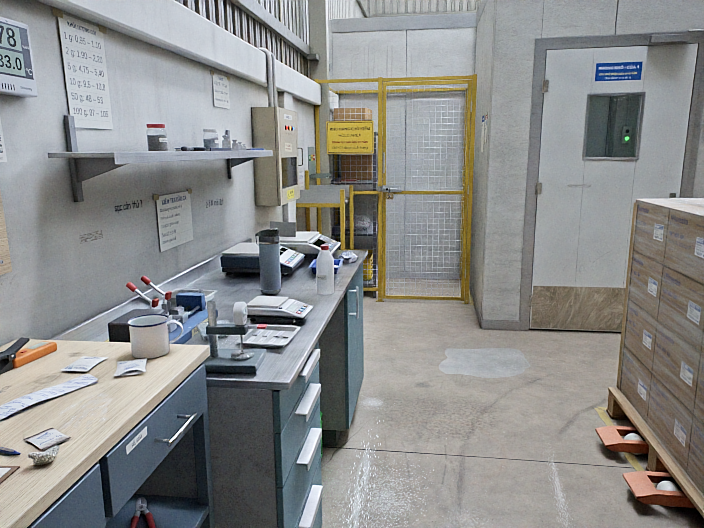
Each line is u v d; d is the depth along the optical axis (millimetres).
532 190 4131
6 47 1311
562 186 4098
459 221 5934
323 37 4786
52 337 1519
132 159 1536
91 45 1678
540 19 3894
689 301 2199
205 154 2033
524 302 4311
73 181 1594
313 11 4754
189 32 2215
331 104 5421
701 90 3850
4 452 863
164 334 1256
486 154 4306
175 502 1388
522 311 4327
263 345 1593
